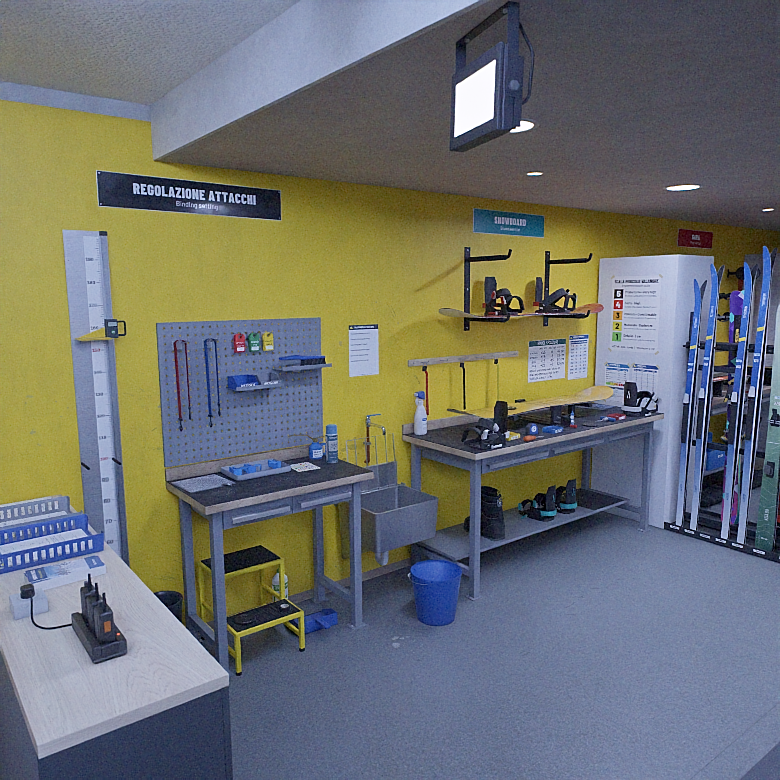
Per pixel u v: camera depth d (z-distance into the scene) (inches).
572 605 146.92
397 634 135.03
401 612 144.30
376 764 97.88
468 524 169.86
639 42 64.42
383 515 140.30
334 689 116.47
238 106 90.92
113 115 114.63
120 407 120.86
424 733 104.68
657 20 59.20
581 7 56.37
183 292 125.55
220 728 60.65
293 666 123.74
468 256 169.00
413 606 147.01
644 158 121.02
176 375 124.30
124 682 59.29
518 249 180.33
